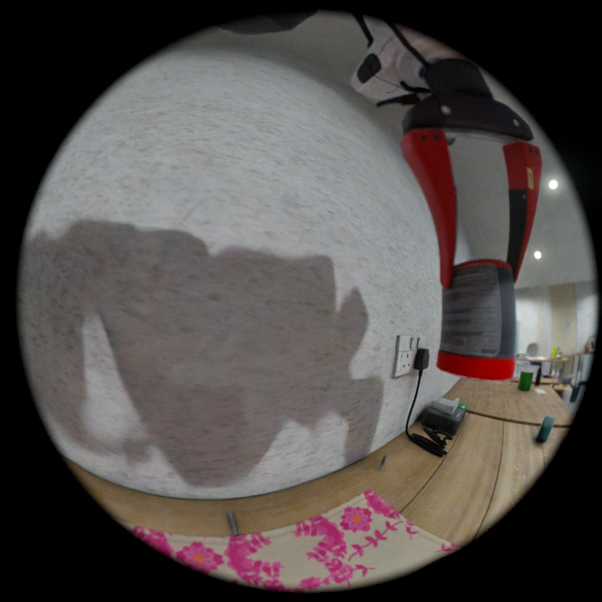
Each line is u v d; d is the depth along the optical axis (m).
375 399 0.244
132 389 0.090
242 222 0.156
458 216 1.084
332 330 0.205
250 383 0.150
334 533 0.069
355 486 0.151
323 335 0.197
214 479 0.110
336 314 0.209
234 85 0.137
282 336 0.171
